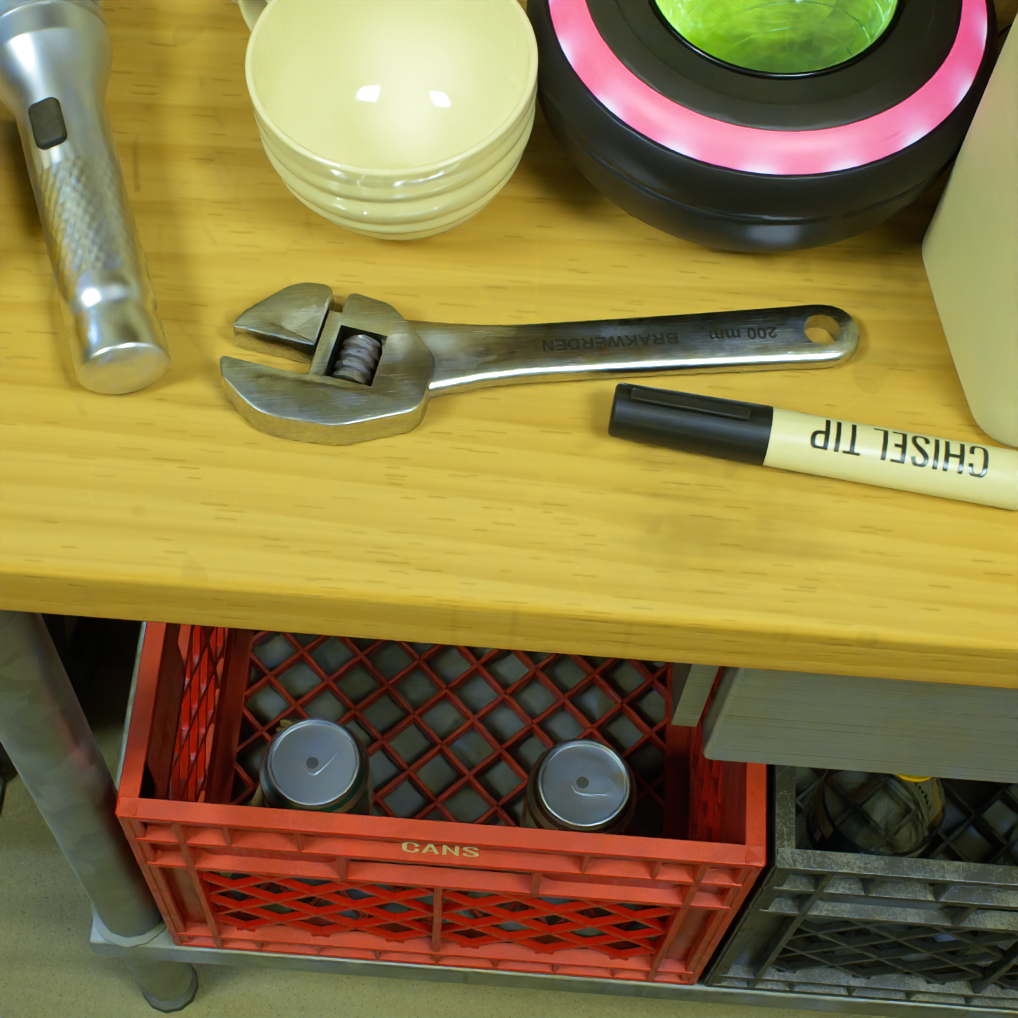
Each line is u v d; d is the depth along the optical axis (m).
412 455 0.611
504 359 0.617
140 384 0.611
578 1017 1.422
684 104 0.586
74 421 0.612
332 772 1.128
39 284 0.635
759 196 0.589
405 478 0.608
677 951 1.163
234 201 0.654
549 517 0.603
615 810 1.125
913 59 0.596
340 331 0.618
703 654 0.611
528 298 0.640
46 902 1.445
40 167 0.622
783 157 0.584
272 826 0.966
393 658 1.310
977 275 0.598
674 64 0.593
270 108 0.631
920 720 0.691
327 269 0.643
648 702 1.303
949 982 1.181
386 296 0.639
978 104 0.608
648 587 0.594
